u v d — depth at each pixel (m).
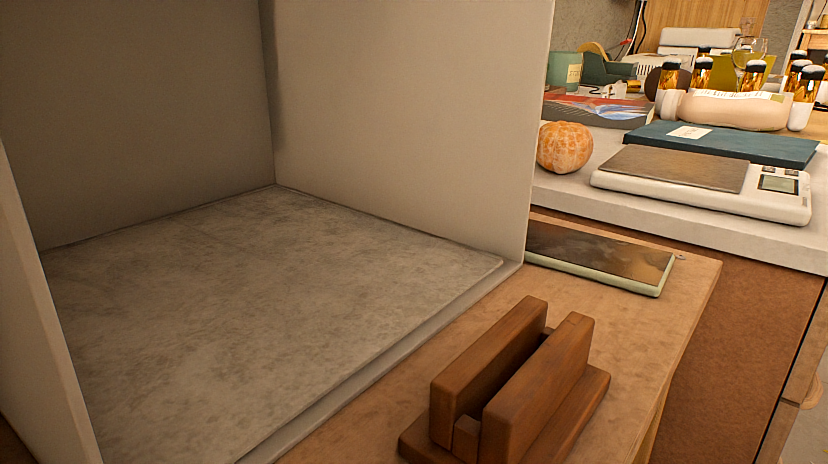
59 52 0.392
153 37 0.442
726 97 0.808
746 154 0.630
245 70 0.520
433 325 0.330
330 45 0.468
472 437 0.213
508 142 0.387
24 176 0.395
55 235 0.423
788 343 0.455
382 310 0.339
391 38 0.424
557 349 0.241
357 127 0.480
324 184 0.536
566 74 1.164
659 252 0.423
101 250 0.414
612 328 0.338
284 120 0.543
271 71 0.531
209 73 0.491
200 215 0.486
